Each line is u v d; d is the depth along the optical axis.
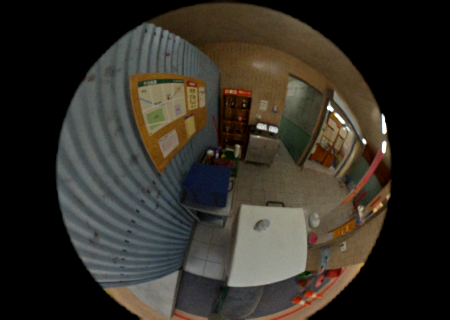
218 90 1.394
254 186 1.914
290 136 2.903
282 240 0.304
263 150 1.990
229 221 1.393
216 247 1.075
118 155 0.210
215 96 1.337
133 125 0.254
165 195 0.629
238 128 2.156
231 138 2.401
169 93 0.356
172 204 0.732
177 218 0.817
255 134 1.826
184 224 0.961
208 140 1.512
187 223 1.080
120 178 0.234
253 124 2.003
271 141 1.780
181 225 0.902
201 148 1.277
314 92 0.932
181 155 0.806
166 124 0.444
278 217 0.398
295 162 2.560
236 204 1.621
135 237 0.258
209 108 1.224
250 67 0.982
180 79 0.370
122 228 0.190
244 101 1.632
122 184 0.246
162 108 0.362
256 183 1.972
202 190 0.609
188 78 0.439
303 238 0.277
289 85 2.091
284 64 0.630
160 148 0.450
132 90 0.124
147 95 0.221
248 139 2.077
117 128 0.162
